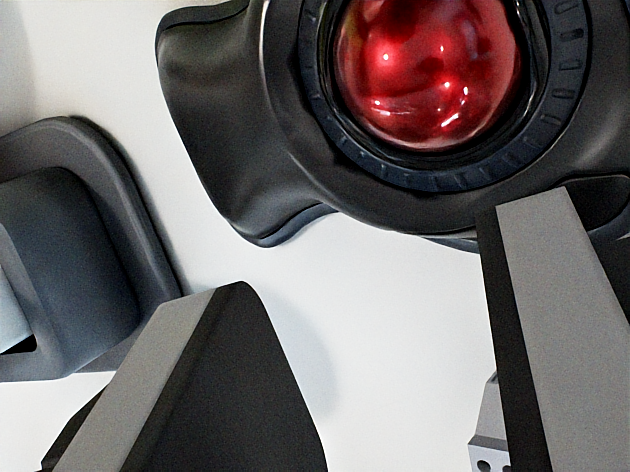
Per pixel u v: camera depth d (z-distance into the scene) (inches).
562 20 6.60
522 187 7.33
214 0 9.43
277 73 7.59
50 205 11.02
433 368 9.73
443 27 6.08
